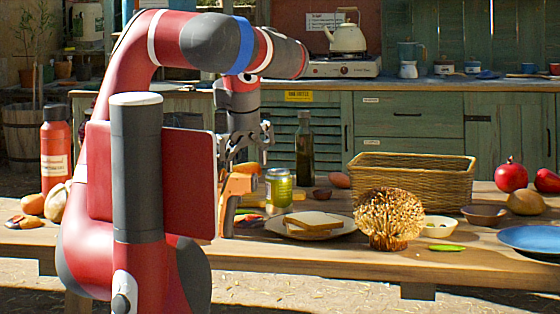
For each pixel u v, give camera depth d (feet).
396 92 13.896
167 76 33.685
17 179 21.103
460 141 13.677
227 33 5.297
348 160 14.108
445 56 14.696
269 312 12.330
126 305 4.532
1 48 24.665
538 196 7.421
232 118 6.916
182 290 4.658
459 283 6.143
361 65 14.260
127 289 4.552
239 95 6.798
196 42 5.318
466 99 13.638
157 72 31.274
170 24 5.442
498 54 15.170
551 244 6.587
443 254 6.437
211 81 15.417
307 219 7.023
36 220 7.464
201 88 15.311
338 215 7.298
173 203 4.611
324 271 6.373
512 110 13.496
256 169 8.869
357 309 12.368
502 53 15.154
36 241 7.000
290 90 14.311
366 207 6.472
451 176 7.440
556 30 14.932
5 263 14.787
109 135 4.854
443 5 15.373
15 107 22.741
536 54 15.020
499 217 7.090
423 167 8.155
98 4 28.574
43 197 7.851
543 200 7.431
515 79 13.872
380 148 13.979
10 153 21.925
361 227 6.550
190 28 5.360
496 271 6.081
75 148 15.411
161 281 4.603
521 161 13.485
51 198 7.544
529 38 15.040
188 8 15.856
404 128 13.880
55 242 6.959
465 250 6.519
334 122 14.162
